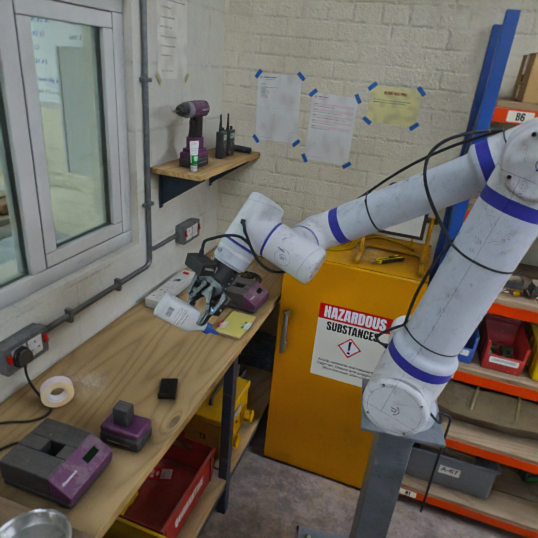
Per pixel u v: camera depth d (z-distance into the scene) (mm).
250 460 2299
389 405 1062
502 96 1803
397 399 1047
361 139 2039
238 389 2100
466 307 931
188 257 1102
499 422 1931
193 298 1190
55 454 1101
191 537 1680
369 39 1884
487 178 963
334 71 1973
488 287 905
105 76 1453
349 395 2003
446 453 2227
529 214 825
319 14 1911
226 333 1687
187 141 1767
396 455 1369
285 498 2116
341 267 1793
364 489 1485
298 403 2114
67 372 1426
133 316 1759
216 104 2147
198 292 1177
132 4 1452
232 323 1755
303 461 2236
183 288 1986
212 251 2414
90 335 1614
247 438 2143
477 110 1810
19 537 911
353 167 2096
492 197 854
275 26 1985
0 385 1276
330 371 1989
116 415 1160
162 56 1658
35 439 1080
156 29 1596
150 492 1828
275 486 2171
